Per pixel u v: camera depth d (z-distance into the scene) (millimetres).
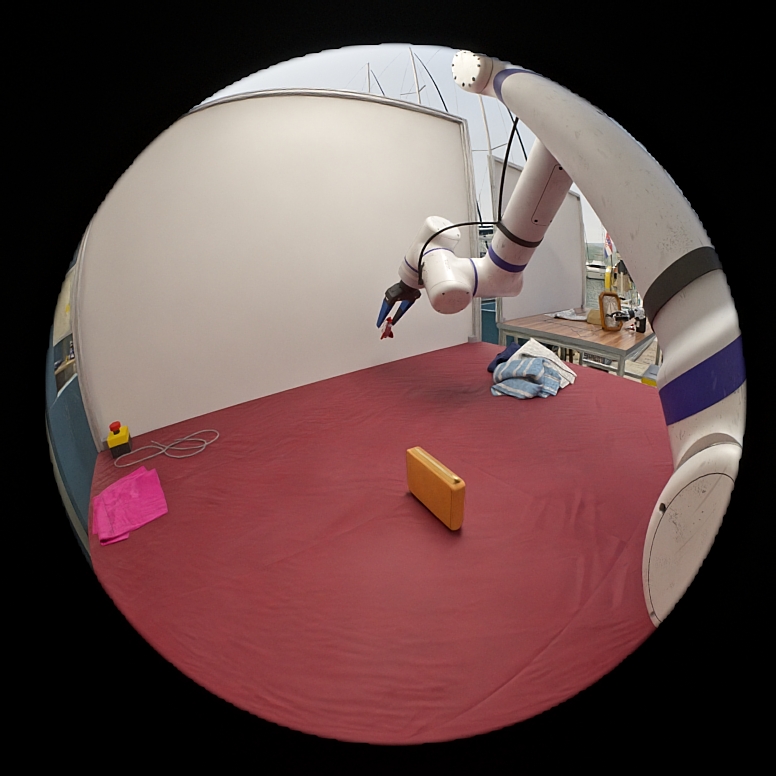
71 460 604
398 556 437
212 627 299
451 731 171
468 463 641
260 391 1015
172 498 545
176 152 604
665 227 154
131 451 700
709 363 132
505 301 2137
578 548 404
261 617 331
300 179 890
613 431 693
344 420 845
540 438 703
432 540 462
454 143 1174
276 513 526
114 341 691
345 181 977
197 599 338
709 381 134
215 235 799
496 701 209
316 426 821
